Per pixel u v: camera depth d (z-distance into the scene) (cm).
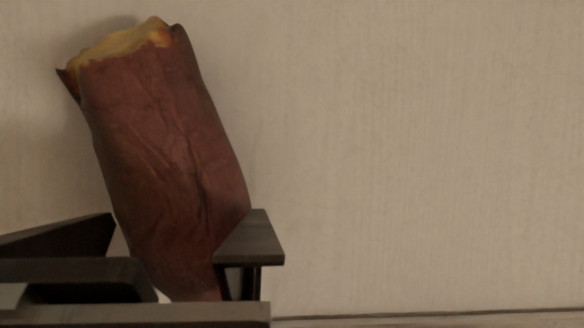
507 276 25.1
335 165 24.1
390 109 23.8
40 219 24.0
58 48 22.9
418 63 23.5
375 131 23.9
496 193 24.5
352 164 24.1
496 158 24.3
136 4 22.7
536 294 25.3
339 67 23.4
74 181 23.8
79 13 22.7
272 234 13.5
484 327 24.3
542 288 25.3
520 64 23.7
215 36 23.0
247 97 23.5
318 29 23.1
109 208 24.0
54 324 9.5
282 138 23.8
